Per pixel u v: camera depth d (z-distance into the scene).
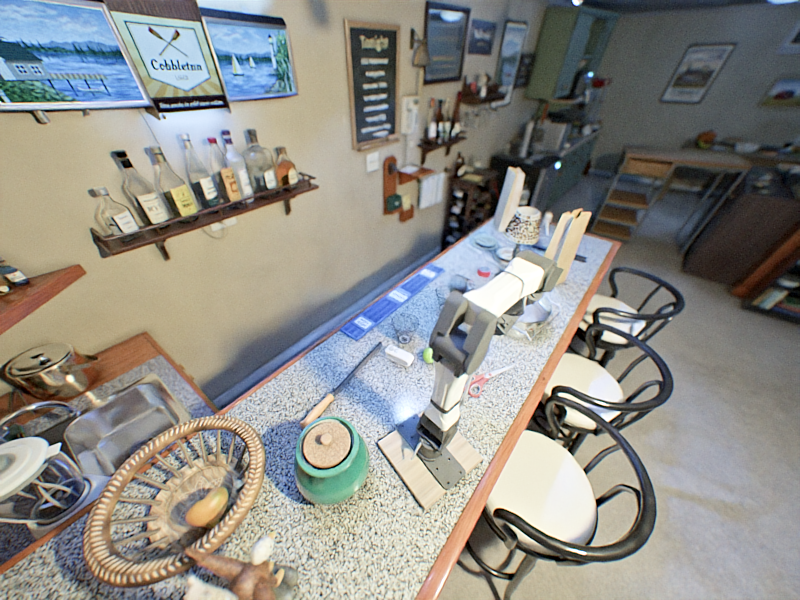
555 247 1.312
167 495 0.709
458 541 0.672
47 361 1.156
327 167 1.914
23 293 1.075
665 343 2.633
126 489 0.738
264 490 0.739
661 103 5.180
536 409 1.382
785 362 2.524
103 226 1.224
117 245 1.187
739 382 2.354
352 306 2.739
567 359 1.406
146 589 0.614
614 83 5.389
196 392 1.249
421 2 1.944
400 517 0.705
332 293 2.472
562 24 3.166
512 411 0.918
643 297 3.114
